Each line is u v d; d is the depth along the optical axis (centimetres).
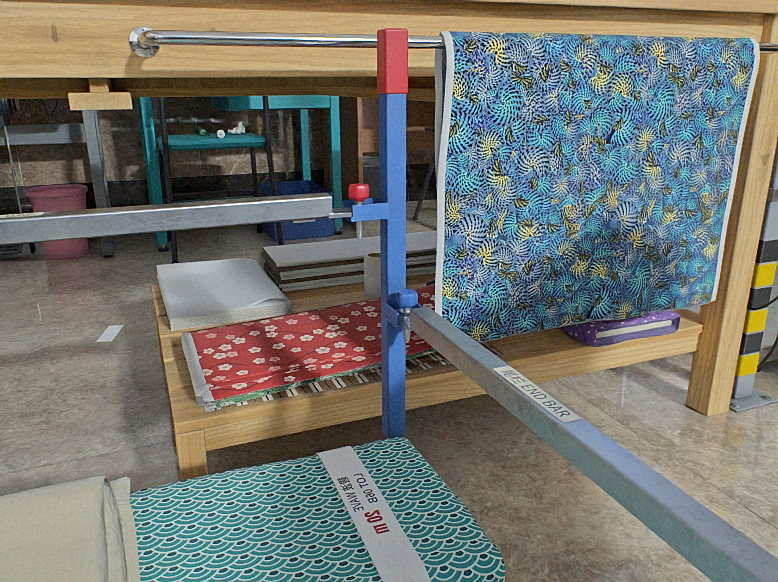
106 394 143.1
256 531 60.4
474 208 87.3
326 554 57.5
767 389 143.3
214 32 70.0
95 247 271.3
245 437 98.8
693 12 103.8
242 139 245.1
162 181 271.1
